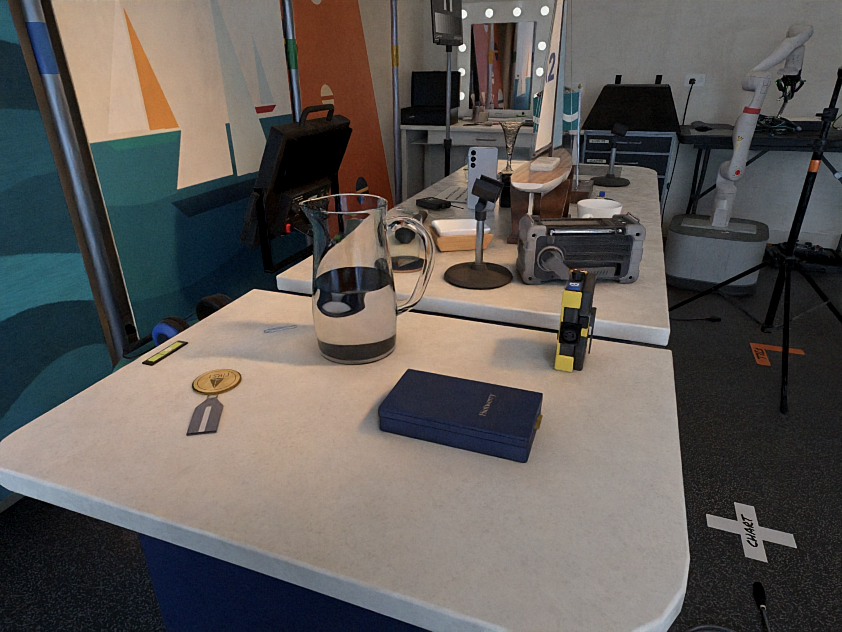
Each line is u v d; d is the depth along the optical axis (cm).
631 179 189.7
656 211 149.6
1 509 155.8
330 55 258.9
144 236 154.4
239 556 48.8
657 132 320.5
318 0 250.0
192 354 78.8
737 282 287.2
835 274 319.5
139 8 144.2
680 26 342.1
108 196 142.3
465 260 114.3
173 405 67.3
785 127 307.6
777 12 324.0
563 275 98.7
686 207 379.7
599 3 351.9
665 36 346.6
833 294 292.9
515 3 357.4
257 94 191.9
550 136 126.9
